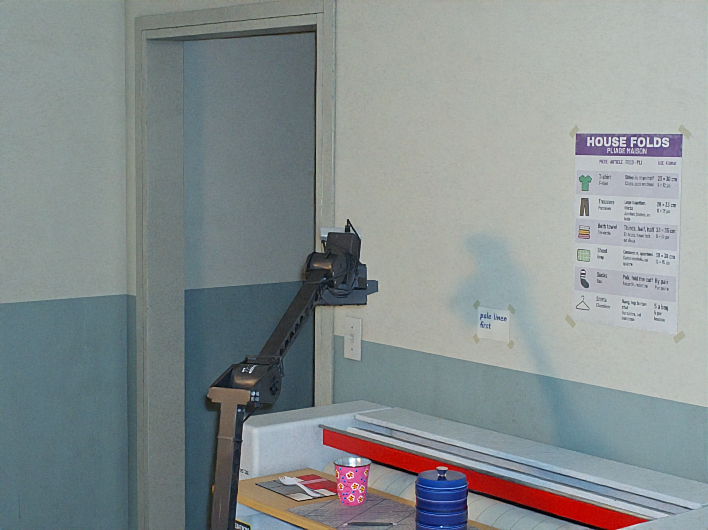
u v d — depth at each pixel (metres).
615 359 3.082
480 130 3.377
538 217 3.242
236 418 2.495
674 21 2.908
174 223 4.683
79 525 4.732
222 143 4.966
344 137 3.792
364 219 3.743
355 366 3.807
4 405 4.527
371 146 3.704
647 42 2.966
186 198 4.891
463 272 3.451
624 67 3.019
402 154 3.607
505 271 3.336
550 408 3.244
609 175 3.067
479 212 3.395
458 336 3.477
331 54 3.798
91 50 4.619
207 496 5.046
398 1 3.588
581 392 3.166
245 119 5.018
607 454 3.115
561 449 3.118
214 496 2.494
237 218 5.031
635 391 3.042
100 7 4.627
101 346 4.730
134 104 4.664
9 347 4.522
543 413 3.262
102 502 4.780
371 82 3.690
